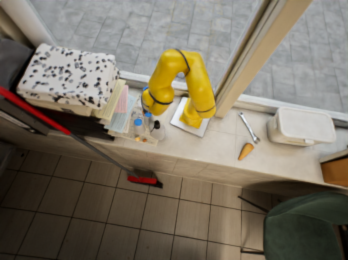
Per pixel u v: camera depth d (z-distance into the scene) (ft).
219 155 3.240
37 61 2.137
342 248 3.907
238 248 5.095
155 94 2.219
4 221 4.870
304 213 4.074
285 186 4.455
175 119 3.381
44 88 1.993
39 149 5.428
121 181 5.484
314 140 2.955
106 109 2.466
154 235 5.031
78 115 2.300
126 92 2.792
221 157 3.229
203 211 5.372
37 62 2.133
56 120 2.622
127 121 3.075
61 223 4.948
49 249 4.720
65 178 5.382
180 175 5.571
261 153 3.325
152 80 2.161
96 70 2.179
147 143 3.203
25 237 4.775
